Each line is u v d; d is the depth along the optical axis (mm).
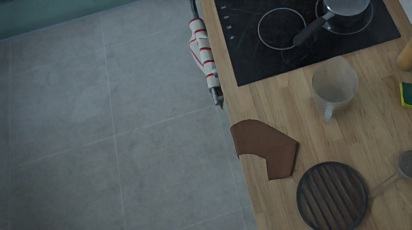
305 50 1015
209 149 1850
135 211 1749
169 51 2094
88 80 2050
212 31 1065
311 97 964
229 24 1064
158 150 1864
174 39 2125
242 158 910
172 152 1855
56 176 1840
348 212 829
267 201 865
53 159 1877
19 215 1774
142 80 2030
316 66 1000
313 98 963
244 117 953
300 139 921
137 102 1978
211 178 1791
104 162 1855
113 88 2020
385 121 927
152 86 2011
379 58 999
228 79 1000
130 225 1725
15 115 1989
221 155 1834
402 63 950
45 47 2155
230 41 1041
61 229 1736
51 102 2008
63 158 1876
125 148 1878
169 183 1793
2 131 1956
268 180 885
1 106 2016
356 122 930
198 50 1351
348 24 1019
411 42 863
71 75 2069
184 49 2094
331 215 828
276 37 1037
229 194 1756
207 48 1255
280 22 1057
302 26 1047
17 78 2081
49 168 1859
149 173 1819
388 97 952
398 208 842
